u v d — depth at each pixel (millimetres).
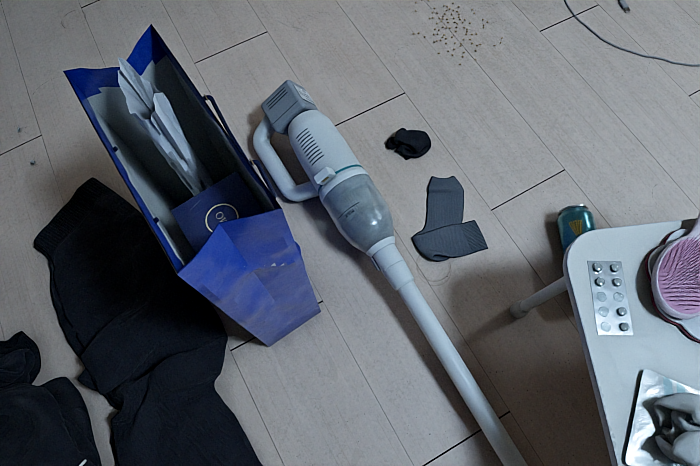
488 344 844
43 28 1142
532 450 779
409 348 845
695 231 601
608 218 929
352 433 795
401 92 1046
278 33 1115
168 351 826
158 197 754
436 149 992
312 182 887
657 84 1046
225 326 864
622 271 609
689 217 926
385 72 1067
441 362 787
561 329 851
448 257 902
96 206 926
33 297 890
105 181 979
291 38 1108
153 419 776
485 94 1041
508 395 812
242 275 558
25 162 1000
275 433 797
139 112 561
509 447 732
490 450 780
